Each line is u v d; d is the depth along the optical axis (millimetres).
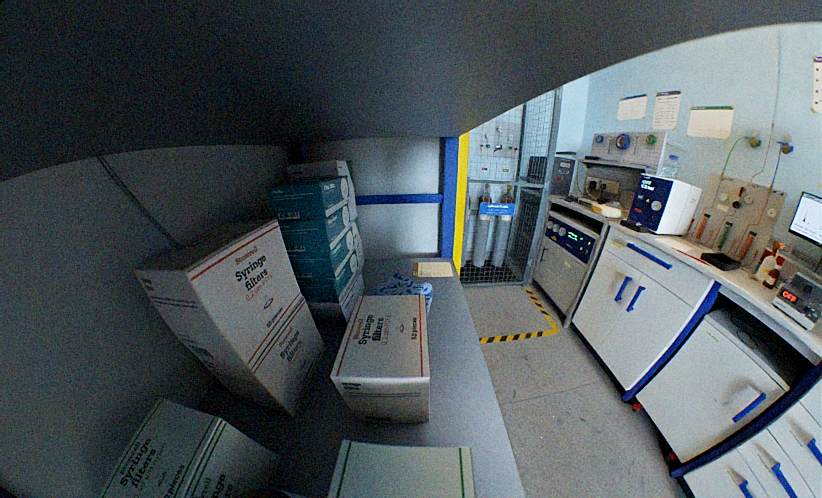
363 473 90
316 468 148
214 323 113
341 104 160
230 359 134
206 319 111
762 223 357
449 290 450
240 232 156
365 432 191
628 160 1064
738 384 294
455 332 339
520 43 65
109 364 75
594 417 789
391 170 525
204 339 121
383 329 203
